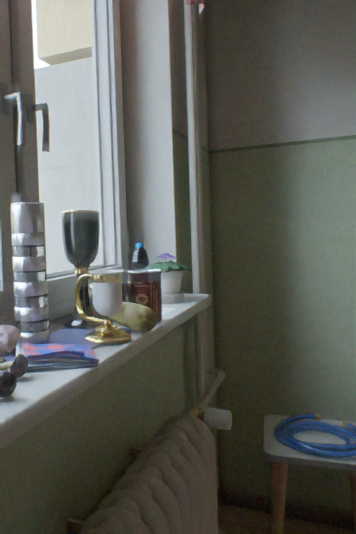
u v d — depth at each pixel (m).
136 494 0.814
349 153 1.741
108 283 0.868
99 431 0.969
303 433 1.576
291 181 1.827
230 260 1.935
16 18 0.992
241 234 1.913
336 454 1.385
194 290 1.534
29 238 0.827
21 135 0.919
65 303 1.190
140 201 1.537
